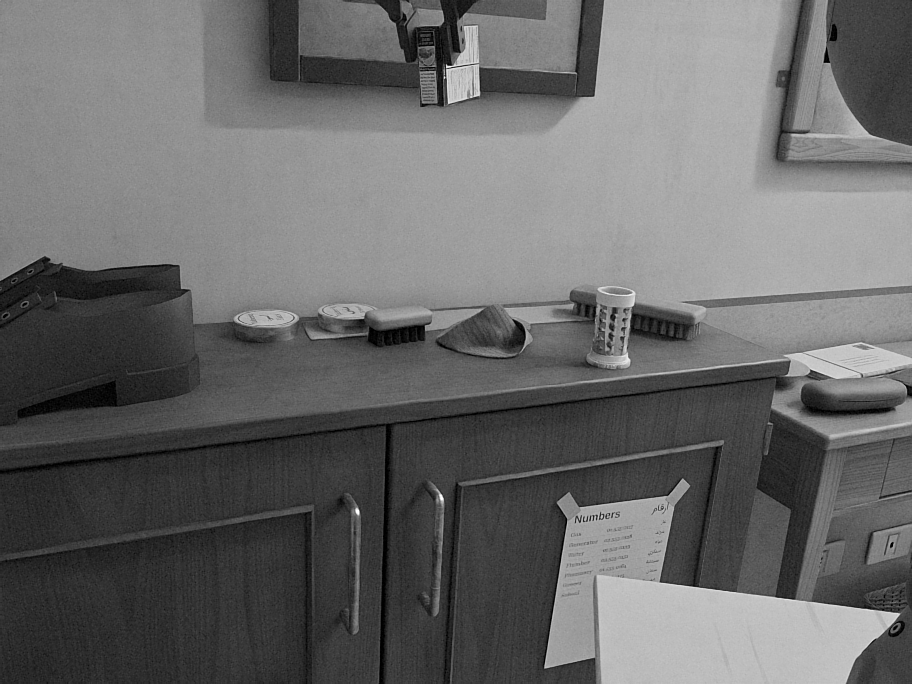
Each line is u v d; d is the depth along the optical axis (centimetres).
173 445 67.3
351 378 80.0
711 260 124.0
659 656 44.5
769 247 127.9
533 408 82.0
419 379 80.7
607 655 44.3
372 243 101.2
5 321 65.6
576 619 93.3
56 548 66.2
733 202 122.2
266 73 90.1
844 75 27.1
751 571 150.5
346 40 90.6
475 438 80.1
